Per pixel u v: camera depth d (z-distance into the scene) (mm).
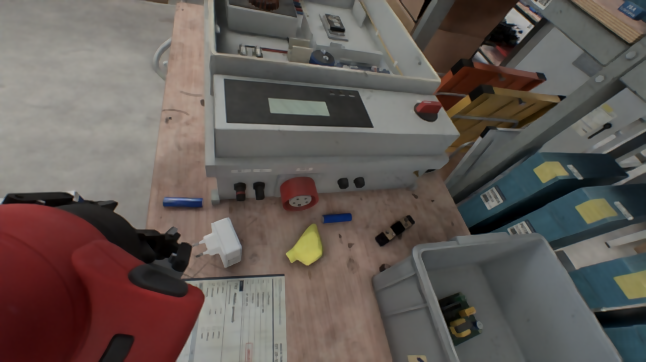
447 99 995
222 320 415
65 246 117
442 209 684
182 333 142
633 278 426
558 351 460
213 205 513
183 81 668
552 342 469
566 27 492
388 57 736
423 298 377
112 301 122
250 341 410
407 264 411
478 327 496
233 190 503
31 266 97
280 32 649
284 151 440
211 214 502
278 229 524
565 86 1828
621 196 509
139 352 132
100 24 1811
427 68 599
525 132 564
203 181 534
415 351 394
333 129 429
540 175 548
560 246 691
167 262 232
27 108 1337
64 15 1760
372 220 602
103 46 1710
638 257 452
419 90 573
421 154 559
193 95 652
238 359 394
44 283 98
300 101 441
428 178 733
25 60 1486
